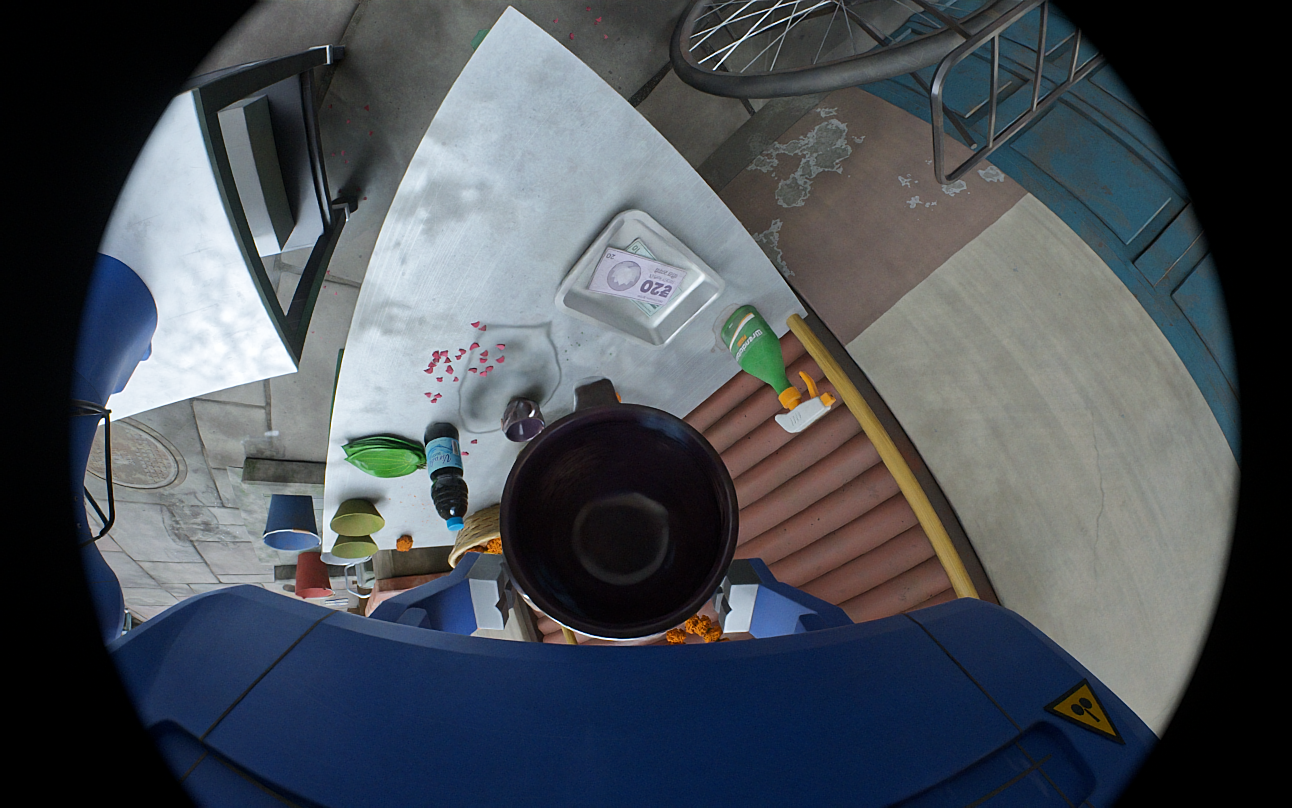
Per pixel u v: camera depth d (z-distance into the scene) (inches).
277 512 42.66
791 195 29.30
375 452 18.40
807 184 28.25
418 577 38.52
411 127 21.23
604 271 15.74
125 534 27.43
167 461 27.80
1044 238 15.54
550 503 4.79
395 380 15.59
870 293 24.73
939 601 21.27
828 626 2.88
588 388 4.30
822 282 27.33
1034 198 15.57
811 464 29.80
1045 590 14.91
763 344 21.19
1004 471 17.91
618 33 20.99
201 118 3.93
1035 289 16.43
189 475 32.34
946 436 20.75
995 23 4.53
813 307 27.81
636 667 2.08
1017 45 14.61
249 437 36.14
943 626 2.28
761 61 26.40
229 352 11.08
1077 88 11.42
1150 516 10.35
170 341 8.27
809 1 20.35
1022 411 17.29
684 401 30.74
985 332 19.07
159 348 7.97
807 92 13.09
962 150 18.86
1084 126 12.54
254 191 11.52
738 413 34.05
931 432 21.46
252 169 10.49
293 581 68.59
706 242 16.82
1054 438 15.69
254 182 11.13
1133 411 11.72
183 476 31.54
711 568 3.58
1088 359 14.03
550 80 8.05
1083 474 14.12
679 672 2.06
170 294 7.06
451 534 34.33
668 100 28.46
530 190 11.22
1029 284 16.71
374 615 2.46
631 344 21.57
